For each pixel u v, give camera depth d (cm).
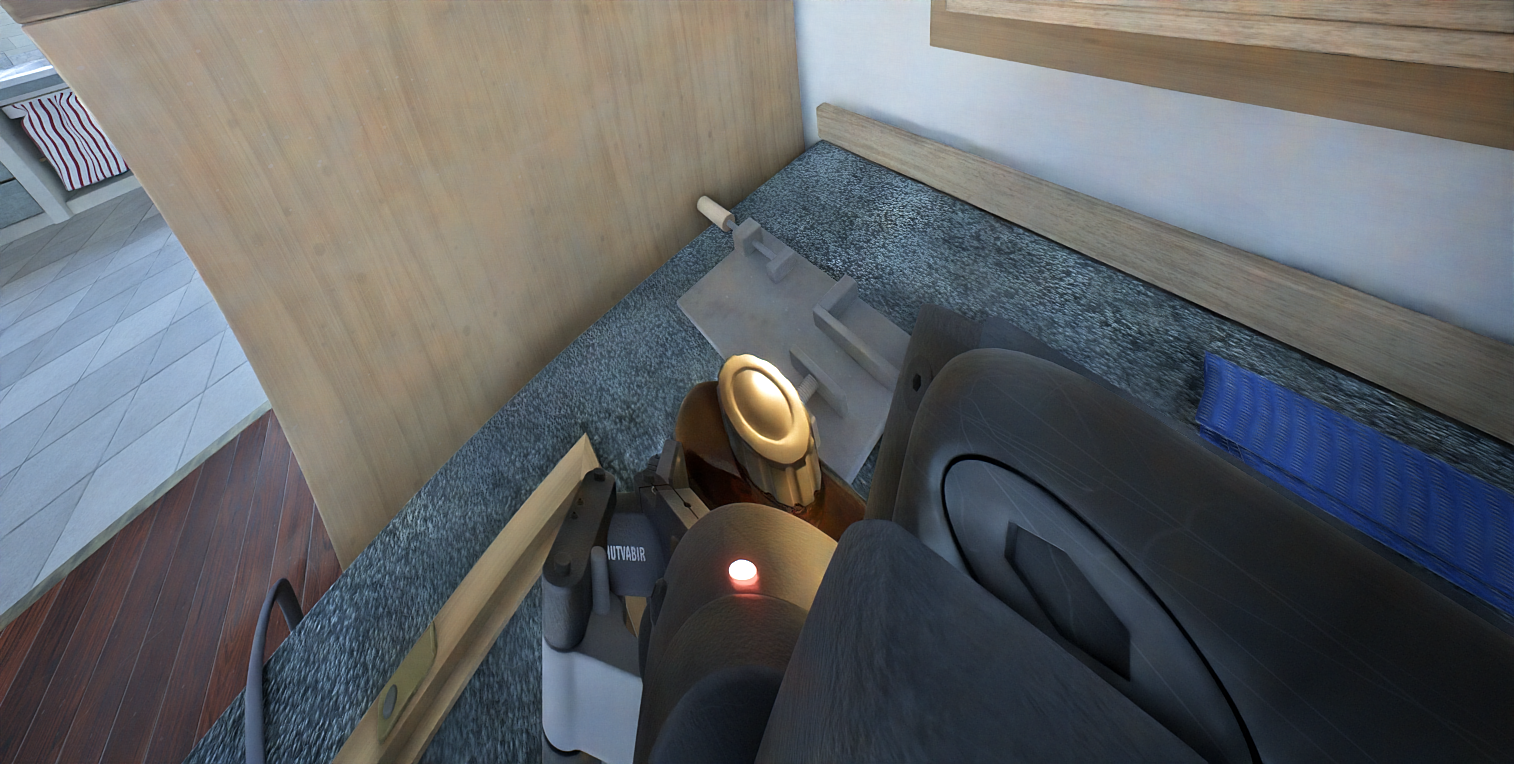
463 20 34.2
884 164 51.3
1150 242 37.5
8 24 282.0
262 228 29.7
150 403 144.2
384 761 26.8
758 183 58.2
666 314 41.2
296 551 103.6
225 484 118.5
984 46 41.9
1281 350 35.4
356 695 29.4
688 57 47.7
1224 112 35.5
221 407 135.2
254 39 27.6
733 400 17.8
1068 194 40.4
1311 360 35.0
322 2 29.1
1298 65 31.9
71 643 107.2
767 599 8.6
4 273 233.3
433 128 34.4
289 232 30.6
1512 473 31.5
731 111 53.0
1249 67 32.9
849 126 53.1
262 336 31.0
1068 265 40.1
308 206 30.9
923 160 47.5
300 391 32.9
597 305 46.8
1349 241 34.9
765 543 9.8
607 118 43.3
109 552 116.8
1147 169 39.2
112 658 102.8
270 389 31.9
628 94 44.2
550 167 40.8
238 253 29.4
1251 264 35.2
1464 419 32.8
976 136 46.8
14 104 250.6
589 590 13.4
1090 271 39.6
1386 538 28.9
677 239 51.7
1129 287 38.6
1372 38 25.4
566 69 39.9
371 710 27.7
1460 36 24.4
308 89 29.6
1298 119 33.9
